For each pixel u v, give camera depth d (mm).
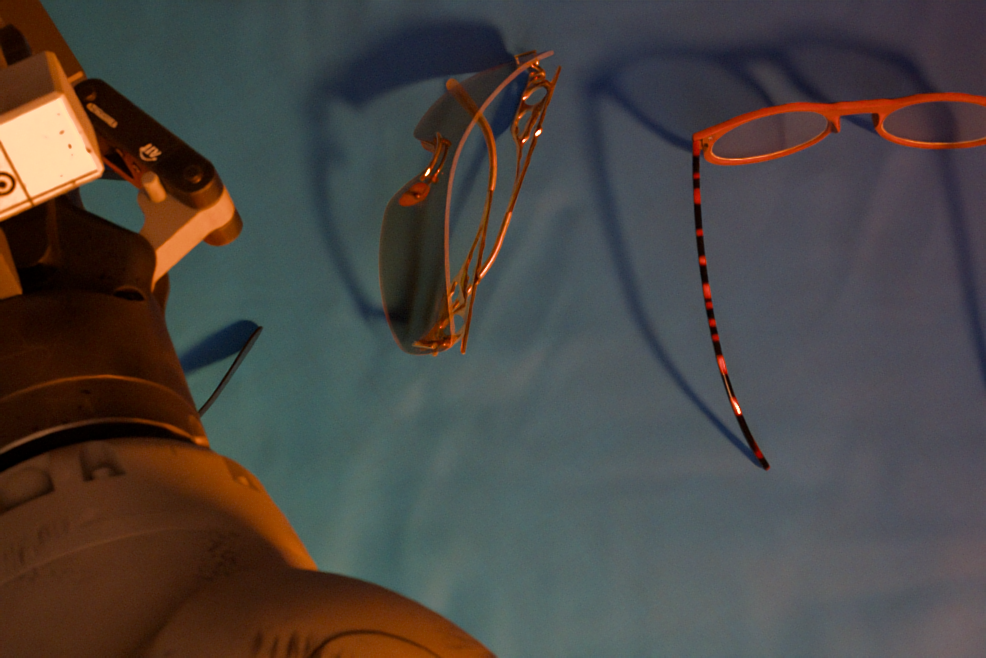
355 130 979
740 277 956
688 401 939
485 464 932
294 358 947
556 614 912
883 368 943
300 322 952
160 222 611
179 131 980
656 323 950
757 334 948
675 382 942
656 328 950
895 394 940
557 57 989
